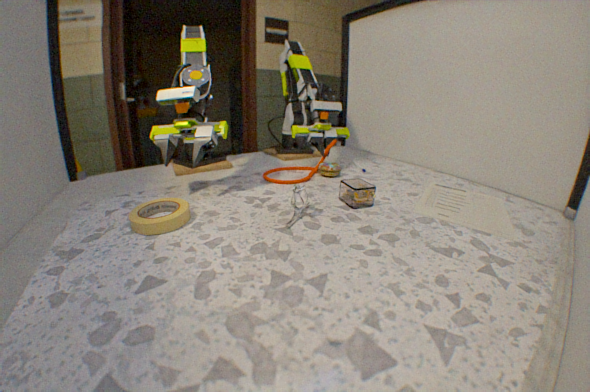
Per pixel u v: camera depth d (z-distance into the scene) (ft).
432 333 0.614
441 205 1.570
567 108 1.265
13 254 0.868
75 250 0.976
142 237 1.147
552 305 0.609
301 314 0.730
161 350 0.565
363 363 0.549
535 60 1.389
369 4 5.880
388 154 3.220
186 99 1.428
